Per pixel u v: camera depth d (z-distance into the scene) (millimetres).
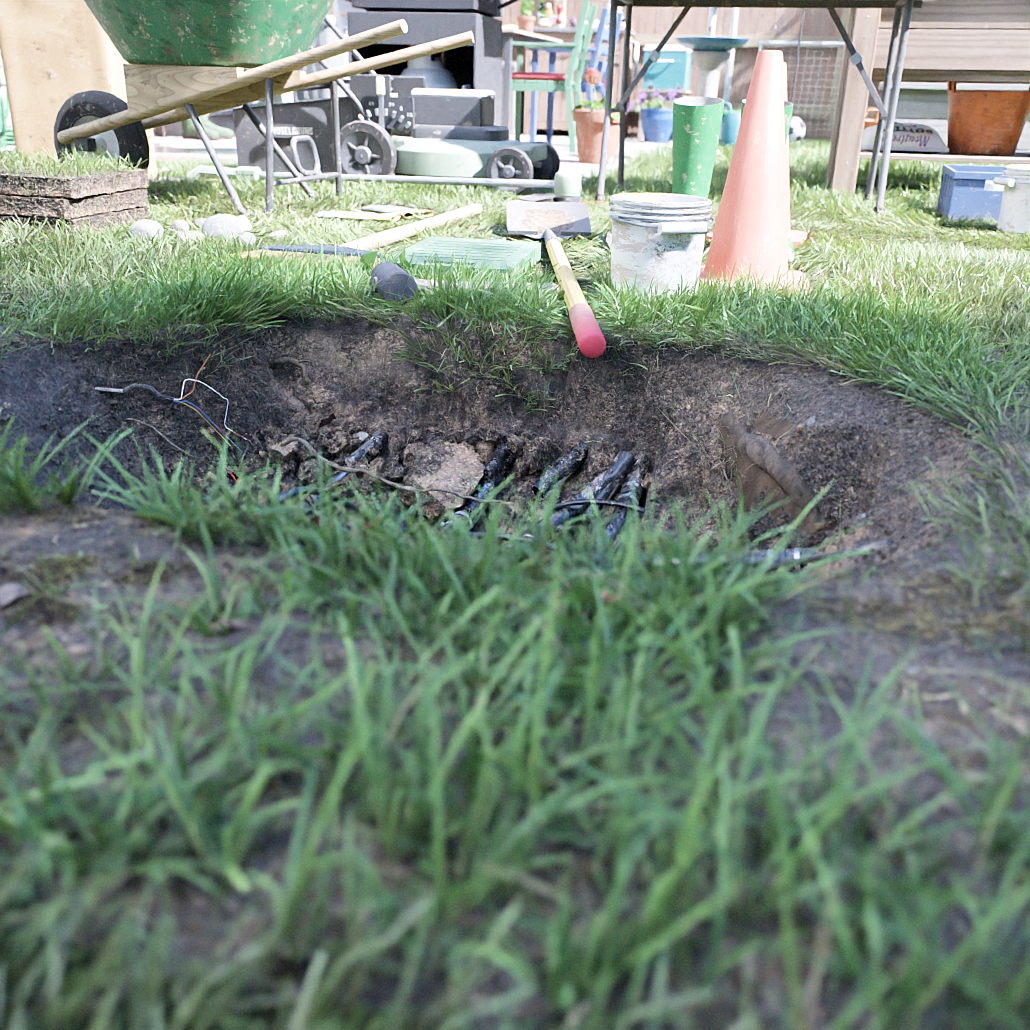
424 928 434
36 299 1760
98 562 875
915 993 439
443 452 1713
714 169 4987
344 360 1845
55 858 502
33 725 652
